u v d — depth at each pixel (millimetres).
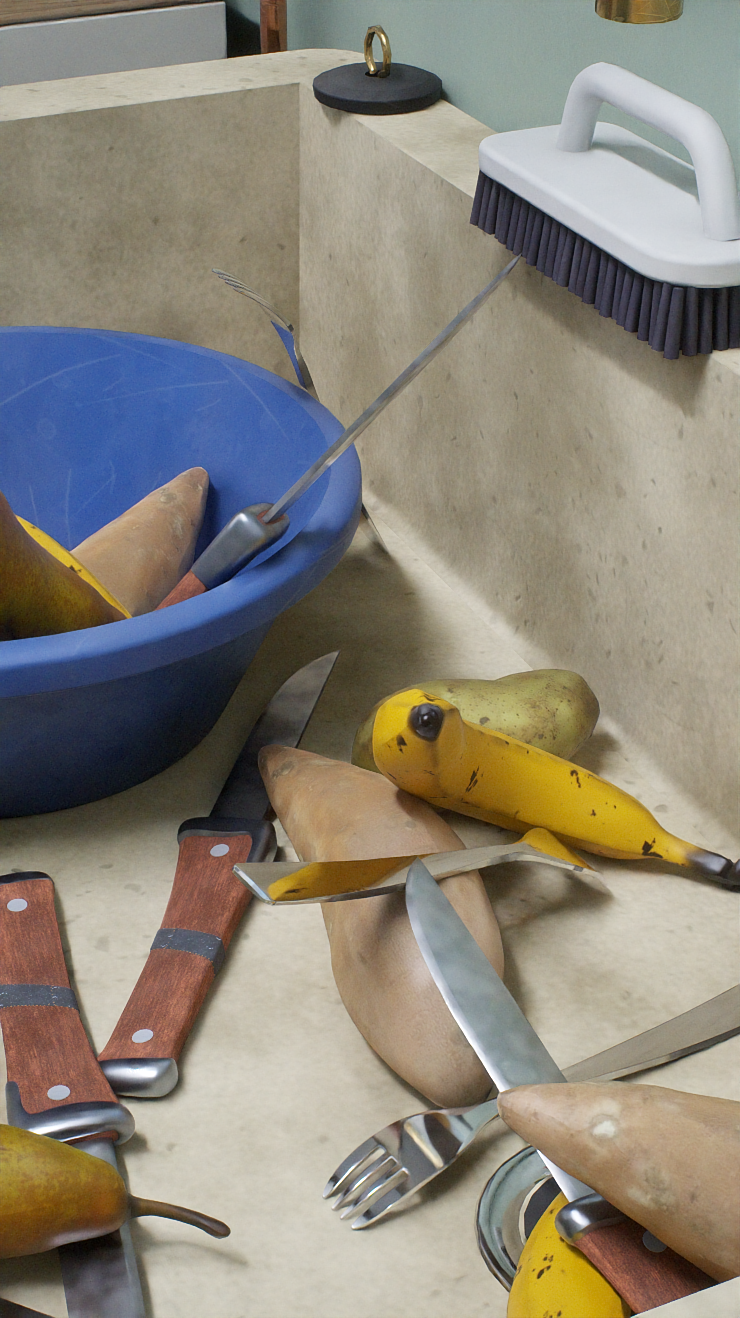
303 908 805
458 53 1041
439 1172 674
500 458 955
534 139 881
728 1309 407
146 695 810
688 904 808
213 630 782
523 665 952
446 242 962
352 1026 749
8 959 759
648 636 867
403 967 709
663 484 835
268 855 814
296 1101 717
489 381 950
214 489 967
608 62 921
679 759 864
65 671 757
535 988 766
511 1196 679
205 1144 700
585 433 882
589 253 823
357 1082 725
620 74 825
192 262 1093
